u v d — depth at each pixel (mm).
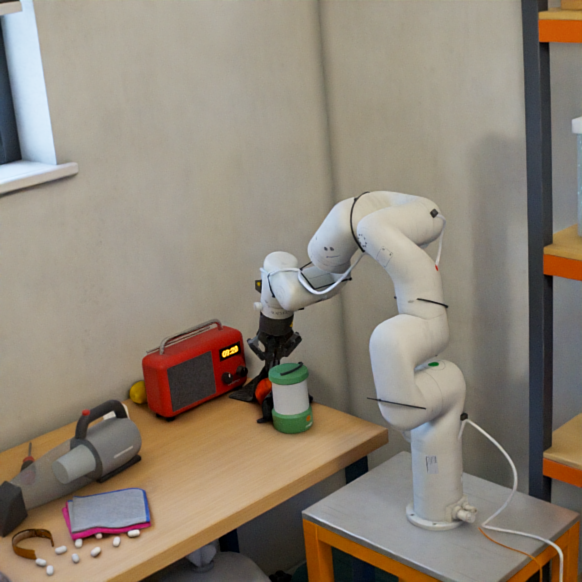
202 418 2352
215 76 2520
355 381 3049
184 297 2584
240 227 2670
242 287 2714
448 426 1842
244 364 2465
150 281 2501
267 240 2744
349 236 1896
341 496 2042
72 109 2260
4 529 1913
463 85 2435
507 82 2339
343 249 1930
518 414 2611
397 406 1771
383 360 1763
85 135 2296
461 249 2594
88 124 2296
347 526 1934
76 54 2239
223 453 2179
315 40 2728
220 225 2622
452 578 1741
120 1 2290
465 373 2708
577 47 2174
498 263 2518
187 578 2318
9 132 2335
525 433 2611
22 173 2207
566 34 1664
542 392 1928
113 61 2309
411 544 1854
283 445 2190
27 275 2261
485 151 2446
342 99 2748
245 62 2577
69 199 2299
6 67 2297
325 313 2954
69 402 2401
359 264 2889
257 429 2273
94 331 2414
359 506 1999
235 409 2382
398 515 1954
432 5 2431
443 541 1853
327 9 2689
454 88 2458
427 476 1874
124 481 2096
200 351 2359
